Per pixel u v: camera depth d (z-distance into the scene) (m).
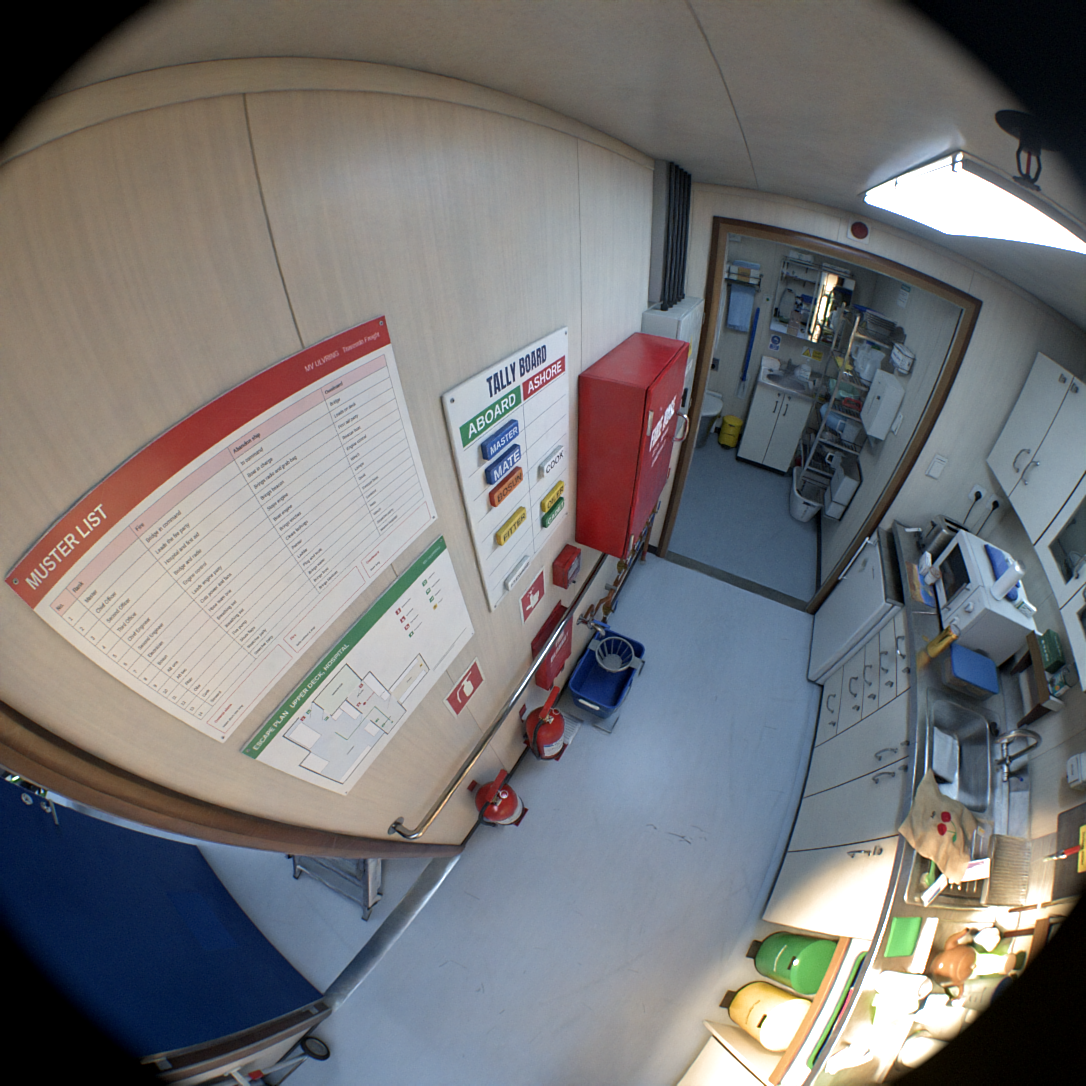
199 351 0.213
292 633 0.385
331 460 0.366
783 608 2.191
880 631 1.324
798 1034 0.321
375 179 0.262
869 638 1.393
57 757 0.138
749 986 0.756
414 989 0.898
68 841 0.485
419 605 0.592
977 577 0.857
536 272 0.547
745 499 2.950
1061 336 0.444
